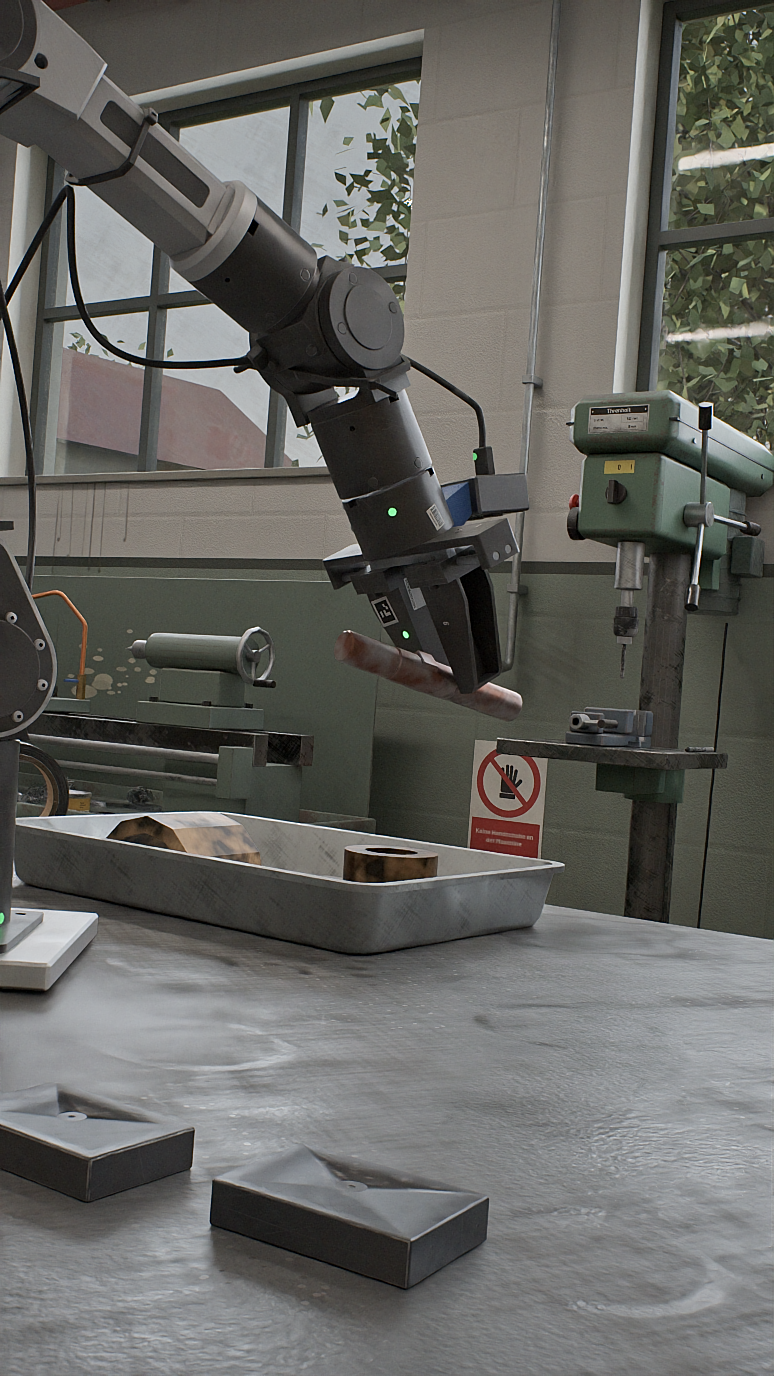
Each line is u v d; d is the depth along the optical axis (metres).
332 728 3.397
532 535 3.382
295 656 3.466
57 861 0.867
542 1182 0.408
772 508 3.066
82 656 3.618
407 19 3.637
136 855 0.822
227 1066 0.507
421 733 3.529
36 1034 0.533
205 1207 0.370
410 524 0.797
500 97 3.478
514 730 3.387
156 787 3.696
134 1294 0.315
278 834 1.017
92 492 4.184
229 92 4.086
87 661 3.850
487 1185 0.402
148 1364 0.284
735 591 2.972
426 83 3.598
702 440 2.594
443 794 3.488
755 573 2.948
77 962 0.669
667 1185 0.413
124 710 3.768
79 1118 0.399
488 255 3.479
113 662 3.797
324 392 0.828
